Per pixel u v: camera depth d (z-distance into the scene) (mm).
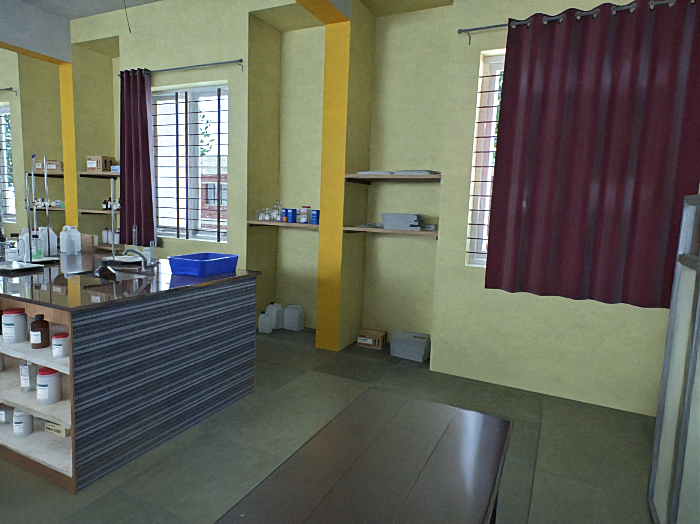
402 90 4329
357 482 1062
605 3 2971
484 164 3720
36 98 6299
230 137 4614
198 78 4729
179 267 2925
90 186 5930
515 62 3311
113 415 2255
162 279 2750
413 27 4229
